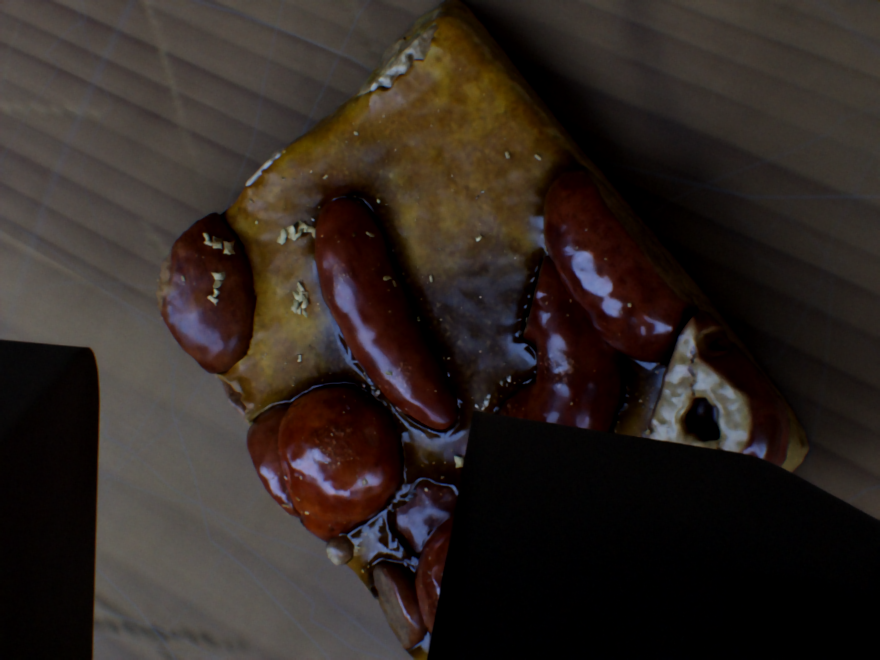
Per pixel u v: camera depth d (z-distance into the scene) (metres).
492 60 0.120
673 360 0.109
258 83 0.138
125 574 0.144
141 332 0.143
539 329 0.114
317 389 0.125
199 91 0.141
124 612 0.144
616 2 0.122
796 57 0.116
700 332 0.108
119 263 0.145
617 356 0.113
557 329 0.113
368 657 0.132
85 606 0.055
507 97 0.119
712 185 0.119
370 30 0.133
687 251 0.120
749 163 0.118
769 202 0.117
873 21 0.113
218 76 0.140
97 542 0.146
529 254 0.118
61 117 0.148
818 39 0.115
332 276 0.122
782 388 0.116
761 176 0.117
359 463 0.120
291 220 0.128
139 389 0.144
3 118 0.151
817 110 0.115
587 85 0.124
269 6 0.137
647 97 0.121
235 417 0.139
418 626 0.121
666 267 0.112
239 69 0.139
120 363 0.145
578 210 0.111
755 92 0.117
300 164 0.127
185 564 0.141
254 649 0.138
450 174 0.121
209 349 0.128
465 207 0.120
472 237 0.120
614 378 0.113
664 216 0.121
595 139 0.123
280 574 0.137
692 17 0.120
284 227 0.128
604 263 0.109
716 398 0.106
